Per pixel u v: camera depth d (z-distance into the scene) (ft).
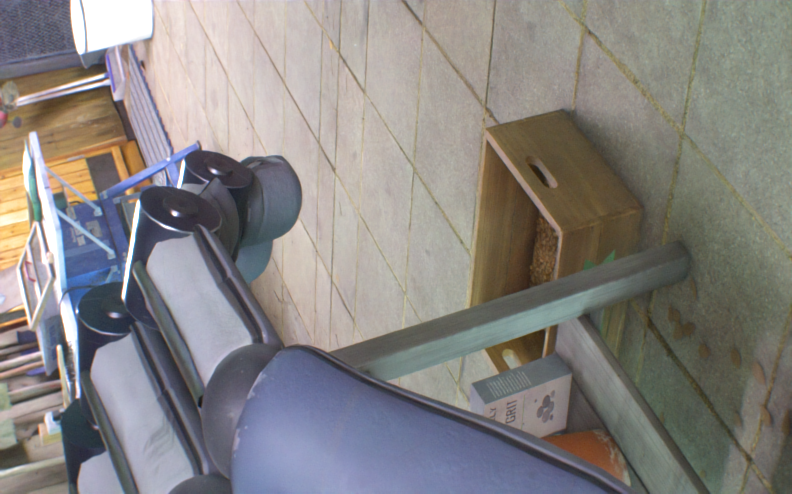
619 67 7.530
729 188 6.672
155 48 20.731
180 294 0.542
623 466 6.579
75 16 20.031
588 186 7.616
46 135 23.576
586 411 6.926
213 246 0.558
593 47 7.778
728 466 7.057
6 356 19.010
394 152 11.235
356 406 0.464
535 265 8.715
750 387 6.749
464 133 9.784
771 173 6.293
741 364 6.801
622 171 7.692
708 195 6.865
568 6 7.986
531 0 8.431
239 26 15.492
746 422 6.831
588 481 0.442
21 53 24.074
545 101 8.480
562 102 8.264
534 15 8.427
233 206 0.630
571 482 0.440
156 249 0.565
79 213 17.545
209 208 0.597
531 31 8.503
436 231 10.614
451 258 10.407
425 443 0.451
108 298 0.638
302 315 14.813
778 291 6.384
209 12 16.838
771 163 6.280
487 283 8.653
